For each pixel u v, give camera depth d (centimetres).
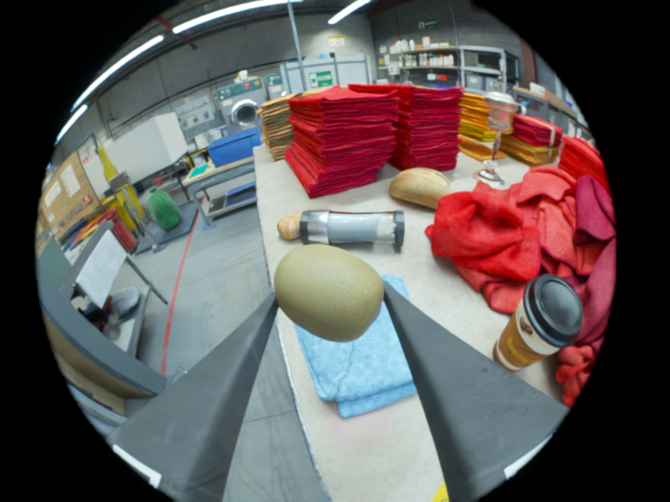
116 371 68.4
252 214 242.2
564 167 49.6
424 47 273.0
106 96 269.6
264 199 59.8
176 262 198.5
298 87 224.4
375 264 35.7
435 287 30.3
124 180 160.7
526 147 56.6
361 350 22.6
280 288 8.2
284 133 81.1
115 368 68.2
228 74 382.9
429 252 35.7
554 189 26.1
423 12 228.0
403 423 18.0
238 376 5.4
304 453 75.5
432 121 48.7
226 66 374.2
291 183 65.1
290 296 7.9
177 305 154.5
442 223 28.0
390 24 326.9
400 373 18.9
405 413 18.8
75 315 53.6
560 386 13.5
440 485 11.4
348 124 44.1
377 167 53.7
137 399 93.0
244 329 7.5
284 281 8.0
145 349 124.0
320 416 20.0
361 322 7.7
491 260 25.7
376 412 19.5
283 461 72.7
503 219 26.9
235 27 311.8
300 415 20.2
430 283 31.0
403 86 42.3
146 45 154.5
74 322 51.4
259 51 374.8
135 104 334.5
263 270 171.1
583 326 11.7
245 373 5.8
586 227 15.1
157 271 192.7
